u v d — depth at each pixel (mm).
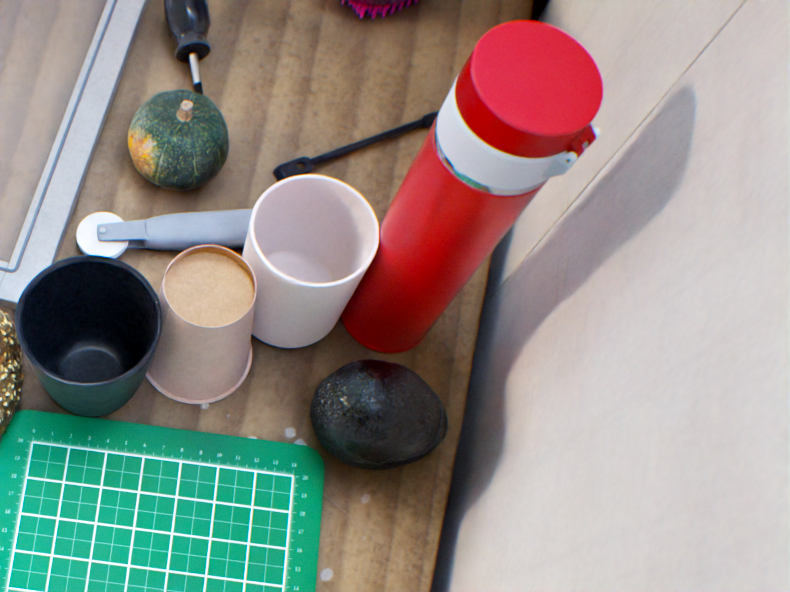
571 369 431
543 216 535
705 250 330
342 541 530
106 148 606
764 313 281
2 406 526
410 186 432
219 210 578
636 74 442
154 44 631
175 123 554
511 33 361
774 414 263
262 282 499
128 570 522
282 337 545
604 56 496
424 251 450
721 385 296
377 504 536
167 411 553
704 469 294
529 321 512
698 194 346
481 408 559
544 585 396
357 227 509
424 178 415
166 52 629
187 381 531
